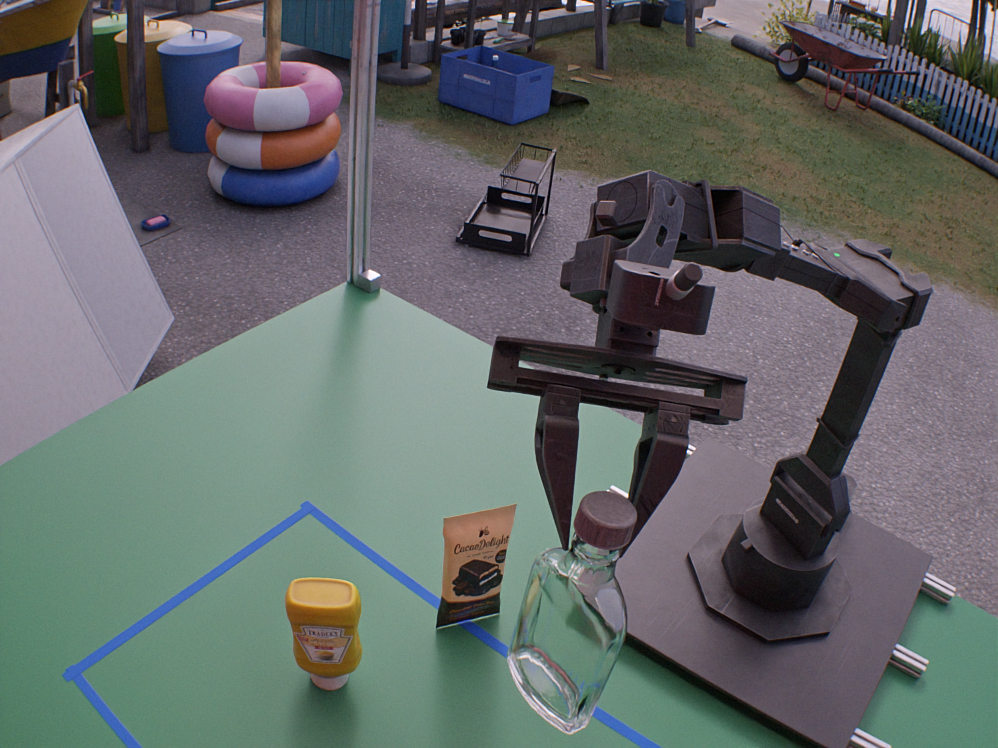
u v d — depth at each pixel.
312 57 5.314
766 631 0.898
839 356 2.929
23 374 1.717
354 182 1.363
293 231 3.250
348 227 1.414
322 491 1.060
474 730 0.806
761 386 2.719
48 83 3.863
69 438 1.075
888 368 2.904
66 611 0.844
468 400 1.244
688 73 5.943
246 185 3.285
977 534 2.213
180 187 3.508
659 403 0.475
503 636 0.909
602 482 1.130
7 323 1.678
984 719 0.822
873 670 0.865
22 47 2.961
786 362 2.855
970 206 4.565
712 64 6.317
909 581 0.984
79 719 0.734
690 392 2.649
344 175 3.731
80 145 2.053
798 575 0.887
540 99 4.583
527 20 6.147
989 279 3.718
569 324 2.897
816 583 0.902
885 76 6.344
